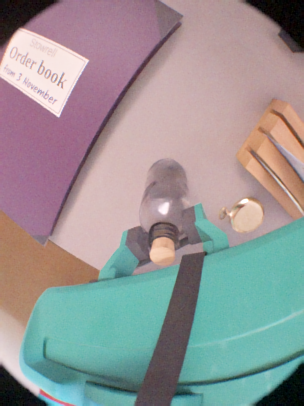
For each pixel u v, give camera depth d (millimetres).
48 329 90
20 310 817
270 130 130
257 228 219
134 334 69
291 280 51
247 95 143
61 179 181
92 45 113
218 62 131
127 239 133
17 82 125
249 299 57
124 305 83
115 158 191
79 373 61
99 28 104
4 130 153
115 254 126
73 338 79
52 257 1217
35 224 219
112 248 258
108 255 266
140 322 72
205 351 53
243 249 73
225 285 66
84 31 105
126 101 160
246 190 194
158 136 175
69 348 78
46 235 227
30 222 219
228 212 207
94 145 185
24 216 215
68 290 109
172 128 170
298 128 122
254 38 109
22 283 941
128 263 130
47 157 169
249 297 57
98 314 85
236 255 73
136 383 53
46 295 115
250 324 50
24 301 874
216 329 56
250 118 154
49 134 156
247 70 129
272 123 130
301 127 121
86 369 65
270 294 53
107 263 123
